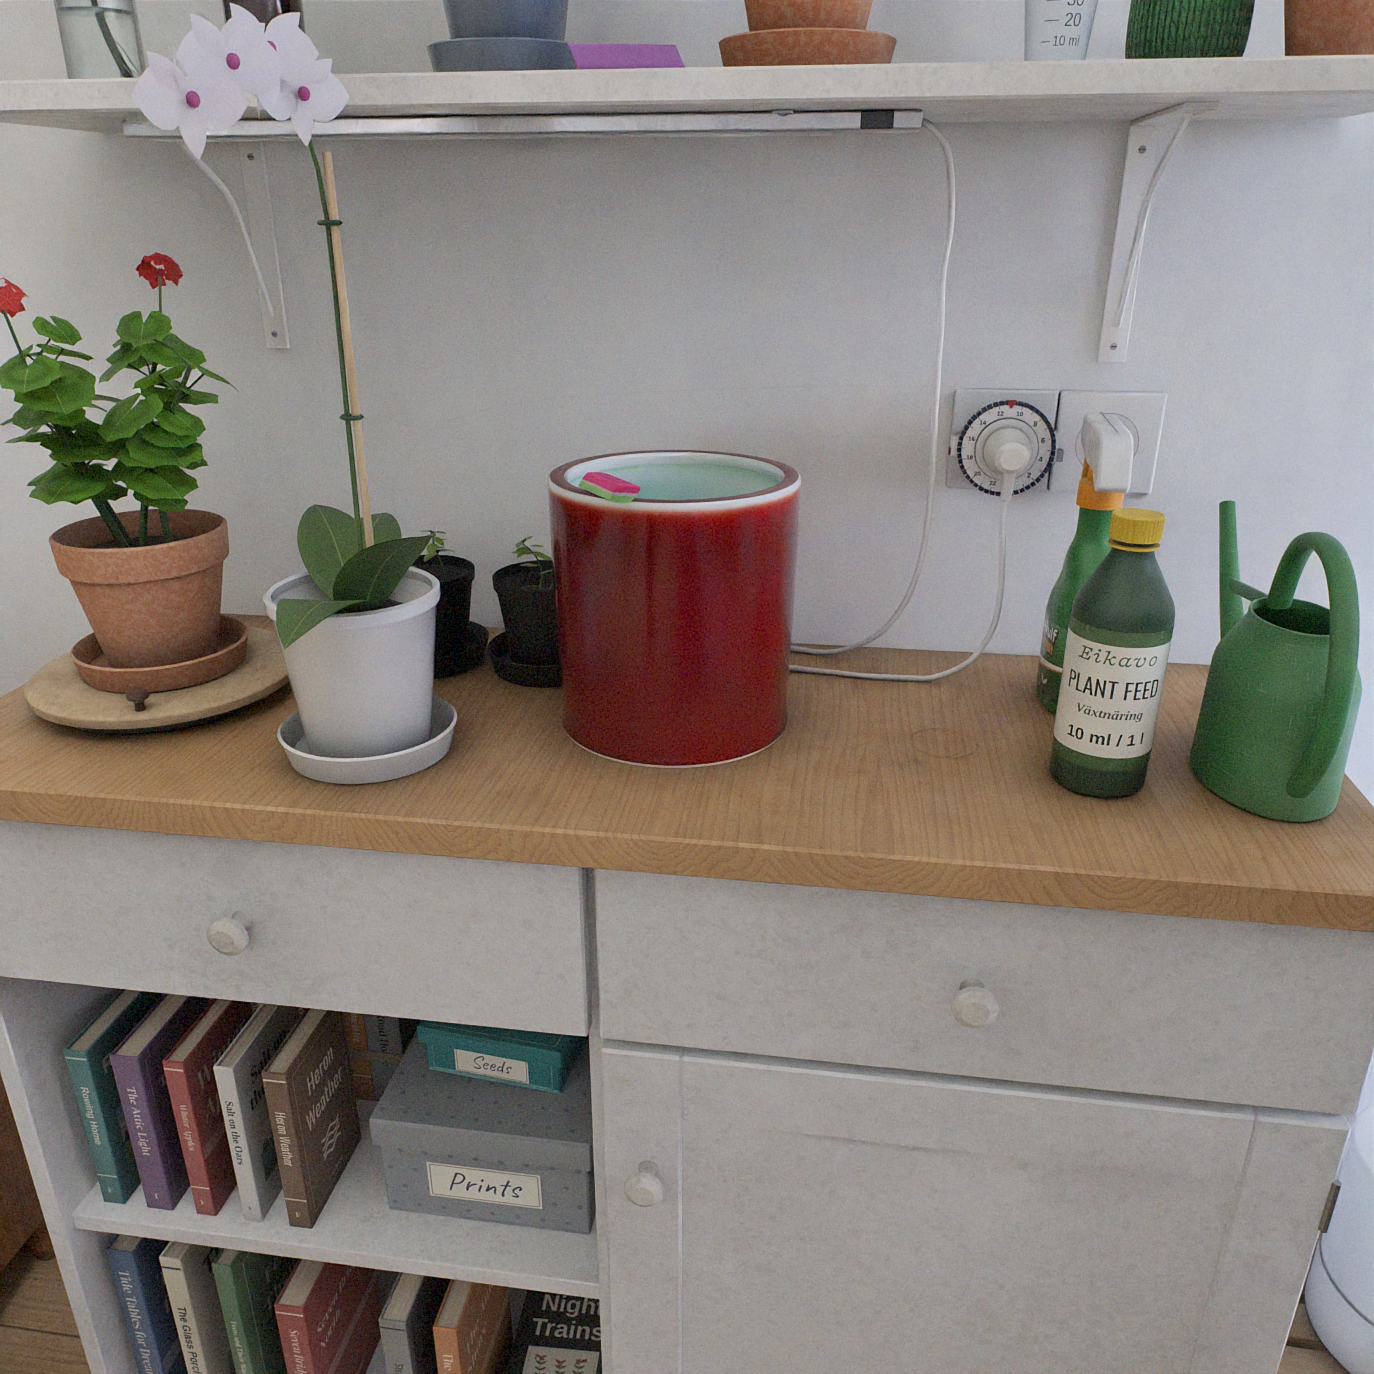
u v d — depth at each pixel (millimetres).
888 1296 886
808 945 763
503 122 790
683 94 709
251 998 858
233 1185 1061
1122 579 721
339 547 838
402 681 782
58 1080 1008
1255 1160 777
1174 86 668
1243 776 747
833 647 1038
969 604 1013
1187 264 882
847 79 692
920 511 988
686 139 901
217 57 589
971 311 918
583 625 796
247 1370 1107
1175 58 664
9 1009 942
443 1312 1077
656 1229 889
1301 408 909
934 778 798
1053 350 920
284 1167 994
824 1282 890
